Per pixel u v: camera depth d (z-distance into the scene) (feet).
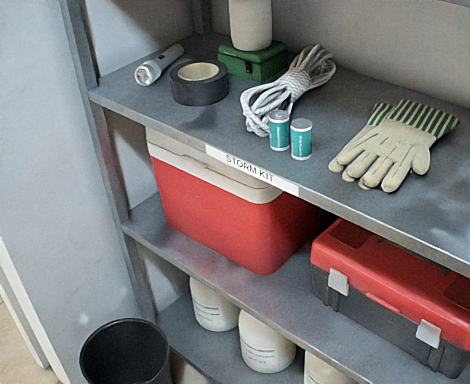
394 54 3.477
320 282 3.627
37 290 4.339
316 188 2.729
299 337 3.531
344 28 3.643
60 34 3.633
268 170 2.878
